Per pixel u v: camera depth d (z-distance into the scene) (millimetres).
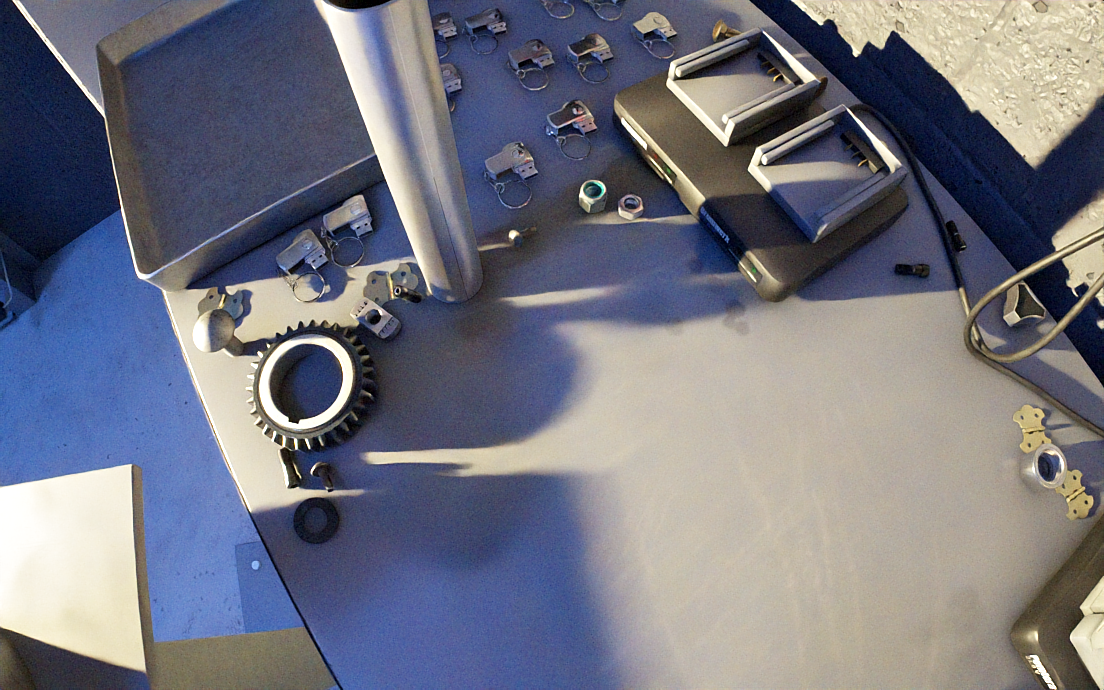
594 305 439
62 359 1353
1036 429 406
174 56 529
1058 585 348
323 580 366
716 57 454
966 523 385
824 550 379
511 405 412
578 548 379
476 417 408
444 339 427
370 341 426
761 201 434
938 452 403
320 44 529
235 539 1216
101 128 1290
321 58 522
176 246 448
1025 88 410
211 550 1205
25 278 1397
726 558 377
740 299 443
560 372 420
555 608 365
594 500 390
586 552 378
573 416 410
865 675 349
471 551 377
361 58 226
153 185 470
